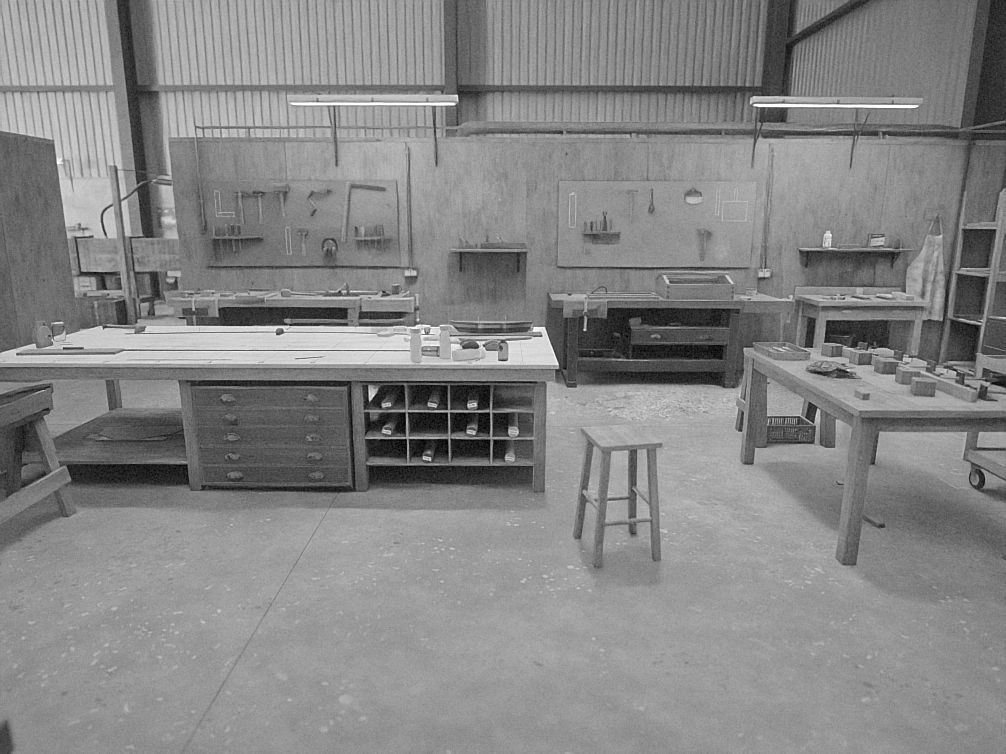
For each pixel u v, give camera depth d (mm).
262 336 4732
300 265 7067
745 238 6997
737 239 6999
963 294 7141
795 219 6971
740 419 5215
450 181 6893
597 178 6884
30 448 3699
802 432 5166
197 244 7038
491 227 6995
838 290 7085
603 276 7106
